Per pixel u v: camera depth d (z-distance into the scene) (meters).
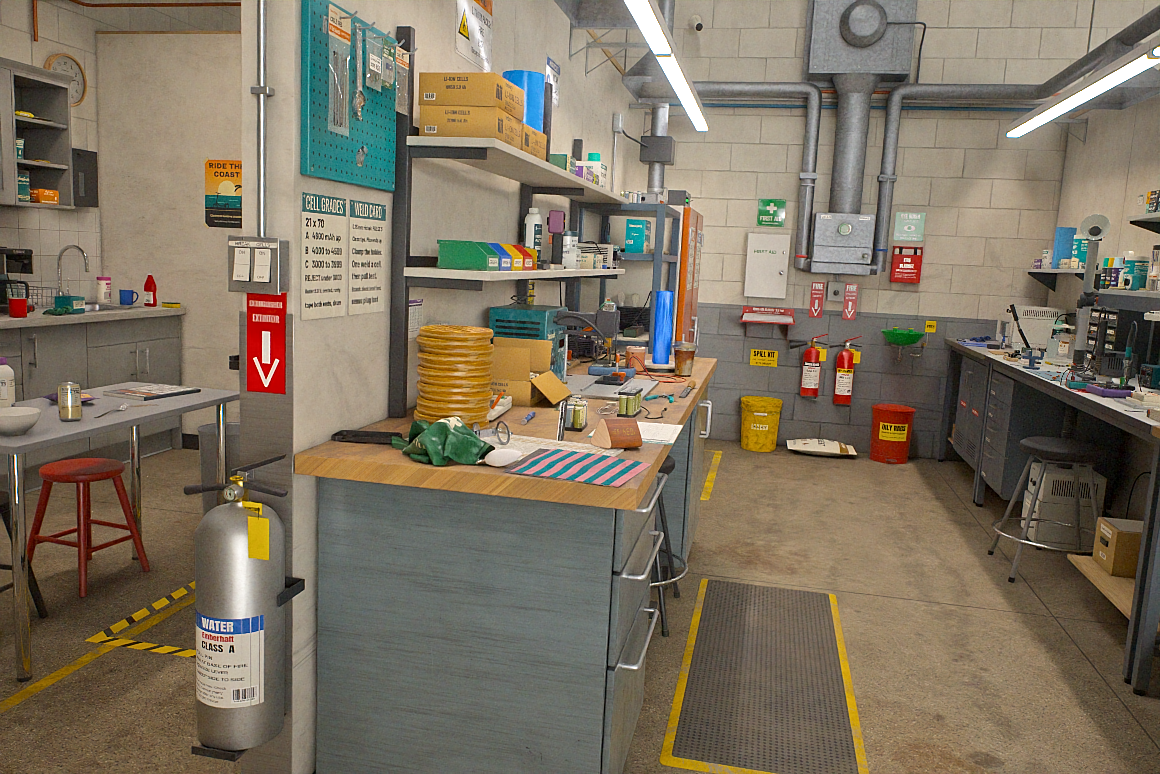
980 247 6.388
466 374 2.114
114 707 2.589
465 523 1.913
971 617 3.598
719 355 6.877
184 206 5.572
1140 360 4.579
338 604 2.003
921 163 6.399
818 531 4.669
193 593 3.446
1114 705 2.909
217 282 5.592
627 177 5.878
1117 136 5.255
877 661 3.148
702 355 6.905
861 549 4.404
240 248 1.836
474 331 2.125
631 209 4.374
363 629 1.998
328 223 2.004
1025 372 4.393
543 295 3.957
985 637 3.405
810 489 5.547
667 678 2.941
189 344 5.690
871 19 5.975
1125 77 4.136
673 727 2.618
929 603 3.728
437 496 1.919
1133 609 3.047
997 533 4.380
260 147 1.828
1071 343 5.253
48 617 3.168
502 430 2.244
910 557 4.318
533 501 1.874
